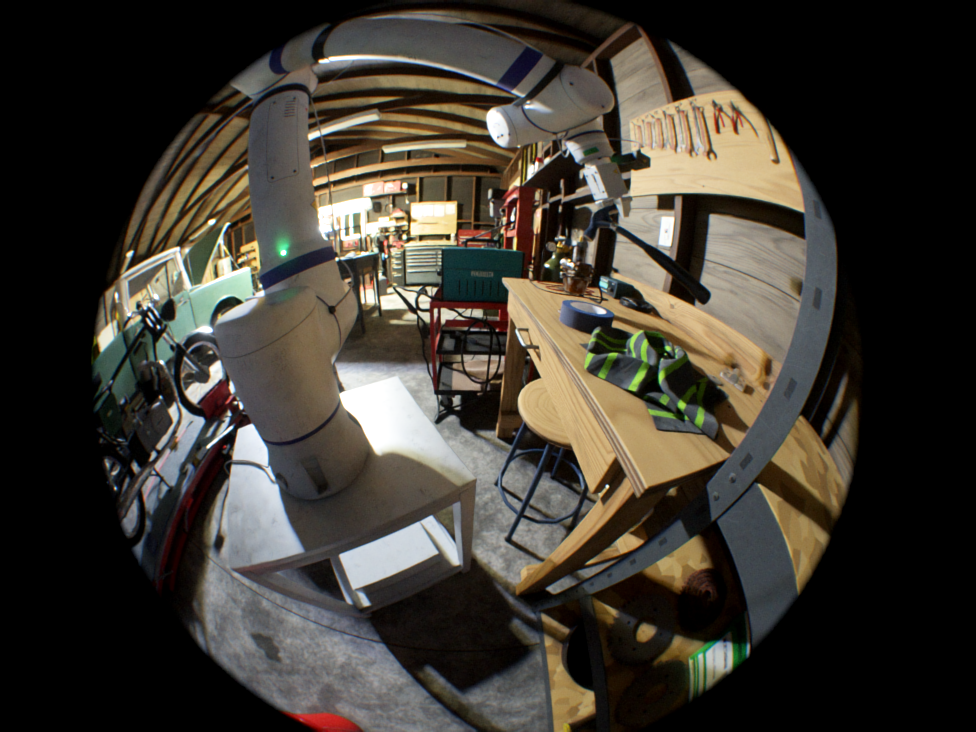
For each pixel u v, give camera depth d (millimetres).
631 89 357
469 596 635
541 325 460
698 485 531
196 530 424
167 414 494
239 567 141
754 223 232
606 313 445
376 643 413
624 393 268
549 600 468
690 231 505
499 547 818
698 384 261
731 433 193
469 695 264
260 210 210
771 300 260
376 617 509
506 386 1166
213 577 291
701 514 144
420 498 322
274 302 192
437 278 4761
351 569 495
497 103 1269
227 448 882
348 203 3998
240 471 284
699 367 355
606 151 293
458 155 3544
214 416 964
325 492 293
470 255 1091
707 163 253
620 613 248
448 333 1599
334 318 336
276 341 196
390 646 415
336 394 316
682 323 566
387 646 412
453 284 1167
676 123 256
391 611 544
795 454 87
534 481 674
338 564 563
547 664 334
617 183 343
